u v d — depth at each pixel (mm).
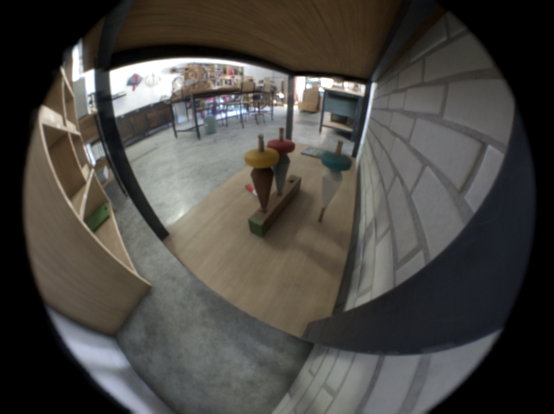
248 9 93
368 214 395
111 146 148
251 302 254
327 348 202
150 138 2713
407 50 113
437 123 100
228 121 2980
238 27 157
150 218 296
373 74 330
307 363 221
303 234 398
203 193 823
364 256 300
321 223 430
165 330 254
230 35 191
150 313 281
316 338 125
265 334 314
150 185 902
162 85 2840
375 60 255
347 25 120
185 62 3003
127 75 1490
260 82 7290
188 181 931
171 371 141
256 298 261
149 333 220
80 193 190
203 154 1330
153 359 147
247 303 251
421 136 147
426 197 124
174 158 1308
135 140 2924
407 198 183
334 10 82
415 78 132
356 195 734
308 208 480
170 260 471
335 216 453
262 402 124
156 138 2504
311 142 1635
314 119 3350
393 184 255
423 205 128
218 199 505
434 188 109
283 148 316
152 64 2002
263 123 2567
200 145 1586
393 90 281
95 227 373
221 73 4485
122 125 1993
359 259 330
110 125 127
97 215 441
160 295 348
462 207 60
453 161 75
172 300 348
